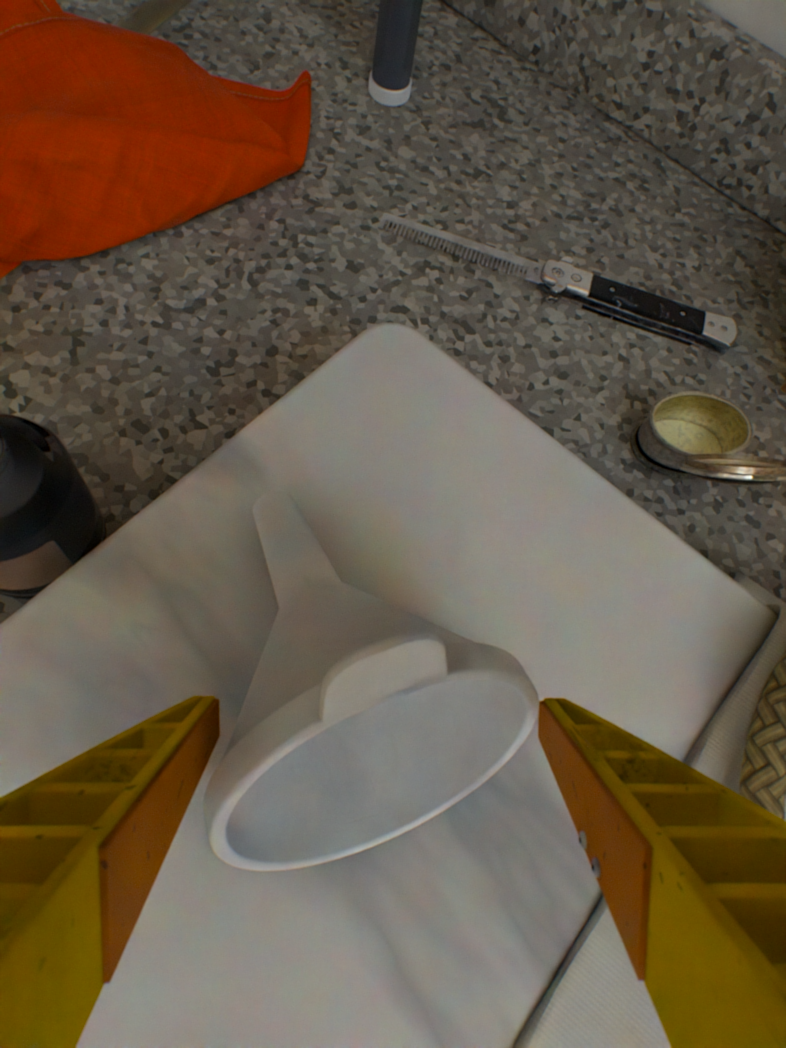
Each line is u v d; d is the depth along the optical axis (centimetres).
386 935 16.3
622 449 29.8
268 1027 15.3
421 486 21.4
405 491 21.2
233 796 12.0
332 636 13.6
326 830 16.5
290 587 16.8
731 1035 6.9
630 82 36.9
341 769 17.1
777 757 17.9
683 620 20.8
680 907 8.0
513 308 32.2
